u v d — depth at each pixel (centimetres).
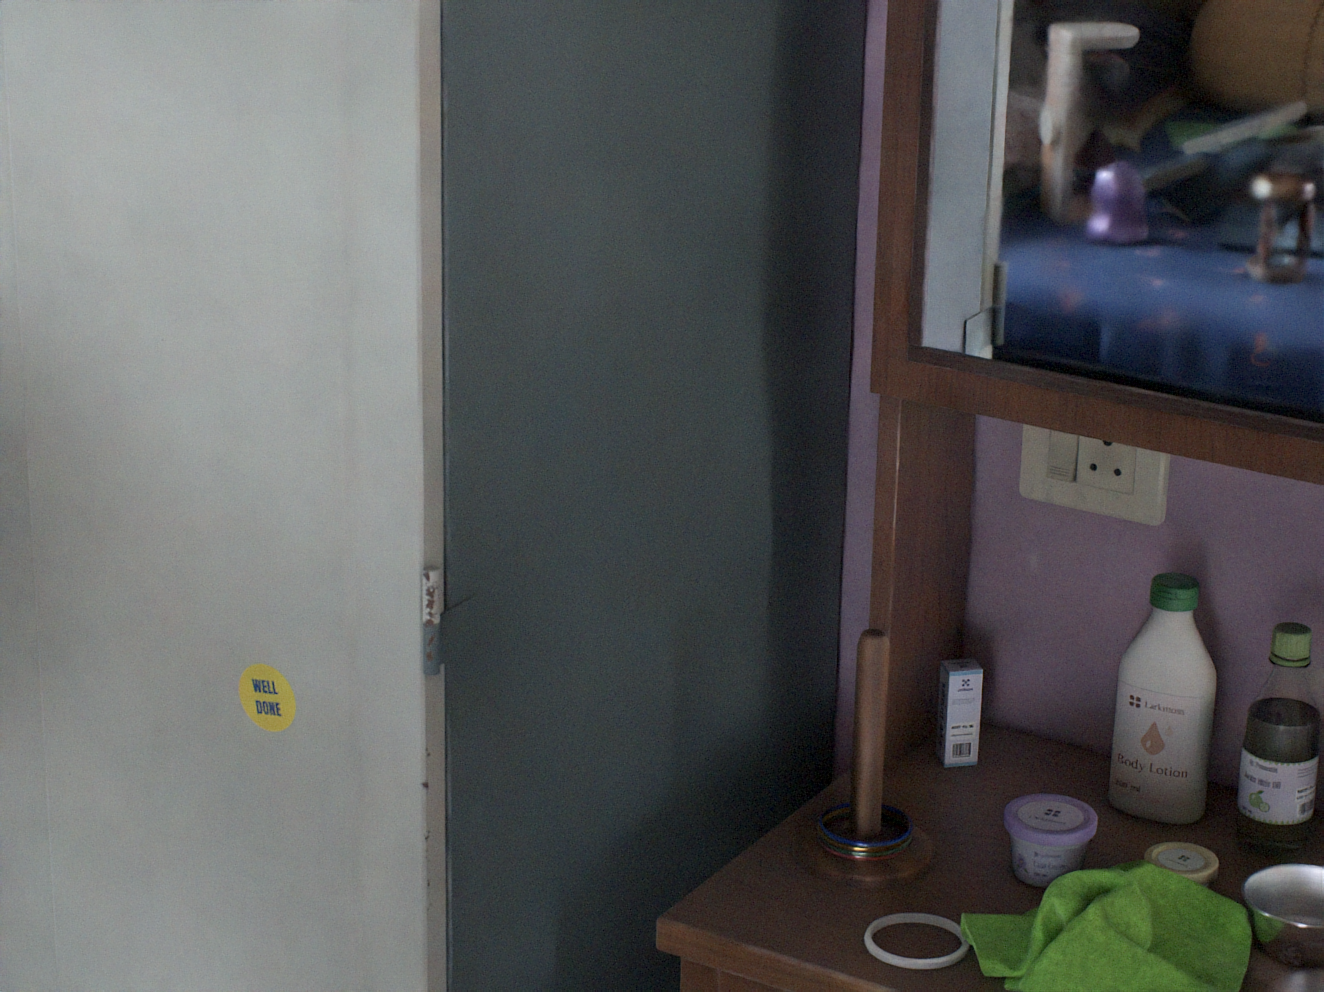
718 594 221.1
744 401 218.5
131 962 210.4
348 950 199.0
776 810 236.8
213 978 206.5
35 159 192.9
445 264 182.4
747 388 218.5
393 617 189.0
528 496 195.7
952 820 219.4
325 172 180.9
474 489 190.0
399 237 180.0
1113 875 198.7
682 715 220.1
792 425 225.9
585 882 212.6
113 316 193.4
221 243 186.8
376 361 183.7
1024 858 209.5
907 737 228.5
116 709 203.8
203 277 188.4
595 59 192.0
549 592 200.4
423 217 179.2
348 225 181.7
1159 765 217.9
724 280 212.4
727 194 210.3
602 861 214.1
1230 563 221.6
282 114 181.3
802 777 239.6
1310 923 205.8
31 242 195.2
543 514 197.7
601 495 203.7
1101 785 225.2
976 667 225.6
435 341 182.9
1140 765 218.6
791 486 227.7
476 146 182.5
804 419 227.4
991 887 209.9
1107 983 195.5
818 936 203.0
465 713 194.4
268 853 200.3
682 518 214.1
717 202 209.3
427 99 177.1
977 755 227.7
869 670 208.0
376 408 184.8
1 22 191.5
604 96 193.8
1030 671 233.2
